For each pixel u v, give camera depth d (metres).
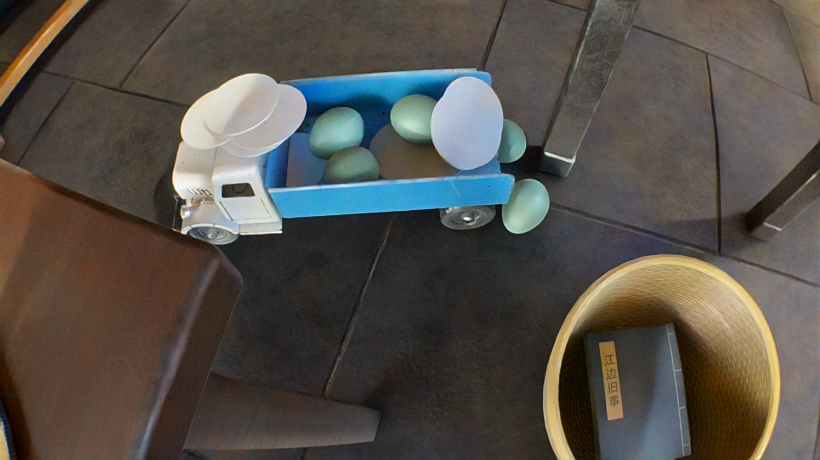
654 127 0.733
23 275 0.140
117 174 0.679
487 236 0.637
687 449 0.447
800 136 0.742
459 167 0.575
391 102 0.625
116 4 0.910
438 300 0.594
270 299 0.590
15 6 0.972
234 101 0.533
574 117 0.573
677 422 0.465
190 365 0.142
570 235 0.638
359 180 0.527
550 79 0.776
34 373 0.122
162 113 0.739
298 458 0.495
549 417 0.395
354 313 0.588
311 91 0.591
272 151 0.525
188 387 0.143
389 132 0.617
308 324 0.575
